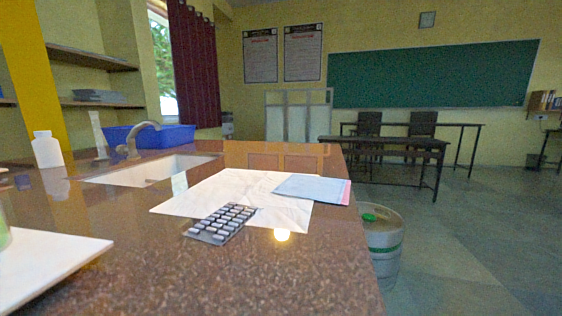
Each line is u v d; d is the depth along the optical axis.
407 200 2.494
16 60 1.544
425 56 3.991
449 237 1.757
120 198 0.448
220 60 5.036
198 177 0.591
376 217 1.413
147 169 0.866
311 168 0.682
